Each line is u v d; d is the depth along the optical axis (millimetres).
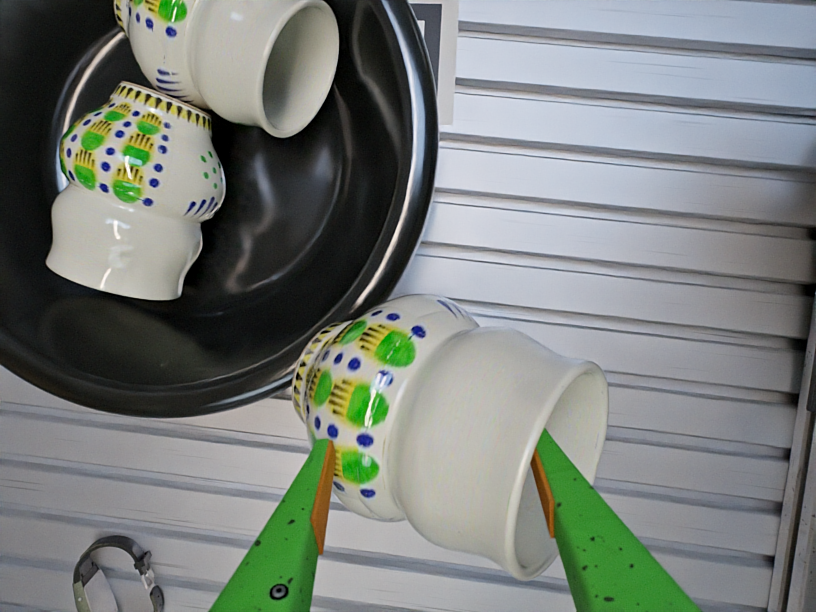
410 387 178
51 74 347
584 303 384
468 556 397
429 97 283
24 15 323
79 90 359
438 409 165
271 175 356
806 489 360
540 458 156
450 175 385
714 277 389
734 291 377
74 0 331
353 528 401
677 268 380
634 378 396
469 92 393
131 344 327
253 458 403
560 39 388
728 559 391
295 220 356
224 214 359
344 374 182
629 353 384
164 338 335
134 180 276
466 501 160
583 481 145
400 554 400
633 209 381
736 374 380
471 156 383
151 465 408
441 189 387
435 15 380
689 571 389
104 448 409
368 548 401
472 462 159
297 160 354
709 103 376
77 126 280
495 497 154
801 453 369
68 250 288
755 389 381
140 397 298
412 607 402
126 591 414
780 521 383
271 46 261
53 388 301
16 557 431
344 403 179
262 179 356
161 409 298
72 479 412
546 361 173
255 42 262
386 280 288
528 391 162
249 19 263
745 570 386
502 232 385
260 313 342
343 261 316
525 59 378
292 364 292
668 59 373
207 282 362
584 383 194
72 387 300
